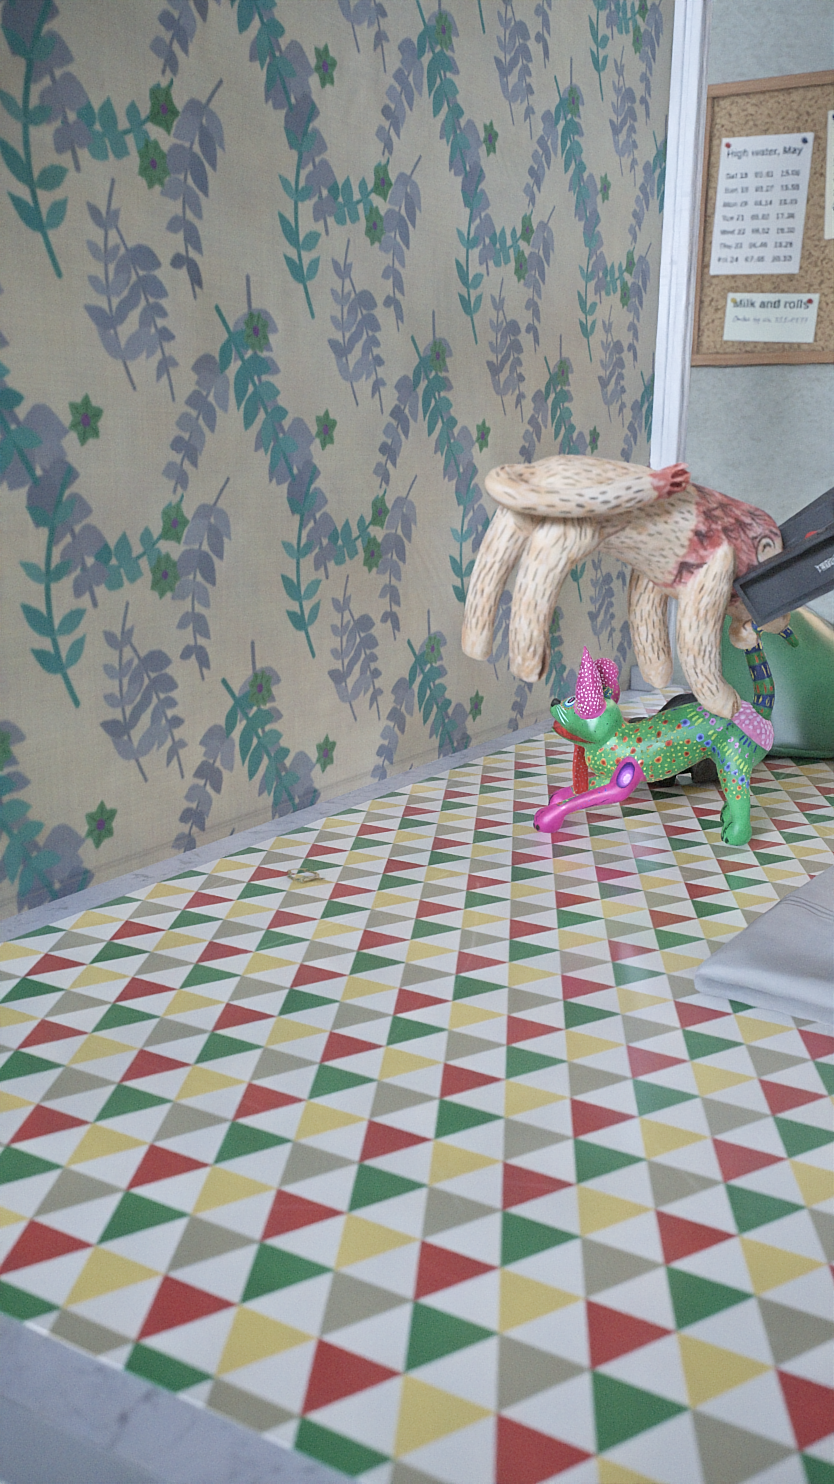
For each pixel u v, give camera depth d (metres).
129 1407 0.368
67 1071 0.560
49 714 0.752
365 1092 0.546
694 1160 0.498
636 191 1.351
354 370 0.966
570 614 1.339
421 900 0.779
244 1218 0.456
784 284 2.213
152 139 0.768
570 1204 0.467
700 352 2.297
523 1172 0.487
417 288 1.025
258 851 0.869
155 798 0.836
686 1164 0.495
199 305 0.817
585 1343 0.395
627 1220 0.458
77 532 0.753
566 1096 0.545
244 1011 0.622
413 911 0.760
